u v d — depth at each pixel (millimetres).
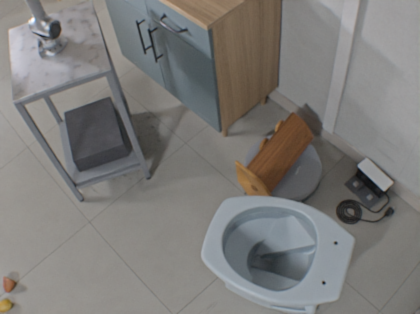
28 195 2195
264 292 1460
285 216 1678
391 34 1454
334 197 2040
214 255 1544
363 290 1802
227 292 1863
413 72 1485
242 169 1878
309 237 1612
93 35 1619
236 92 1988
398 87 1597
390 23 1424
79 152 1990
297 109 2234
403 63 1498
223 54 1738
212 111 2016
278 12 1818
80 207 2134
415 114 1612
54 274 1966
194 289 1883
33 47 1626
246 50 1833
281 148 1934
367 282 1818
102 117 2079
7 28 2914
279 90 2271
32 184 2226
